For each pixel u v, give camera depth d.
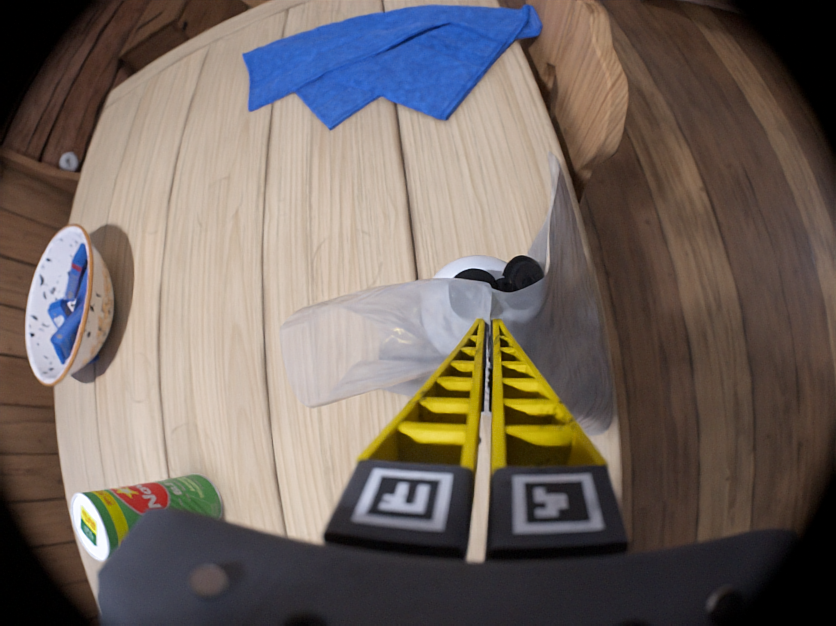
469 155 0.402
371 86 0.431
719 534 0.836
